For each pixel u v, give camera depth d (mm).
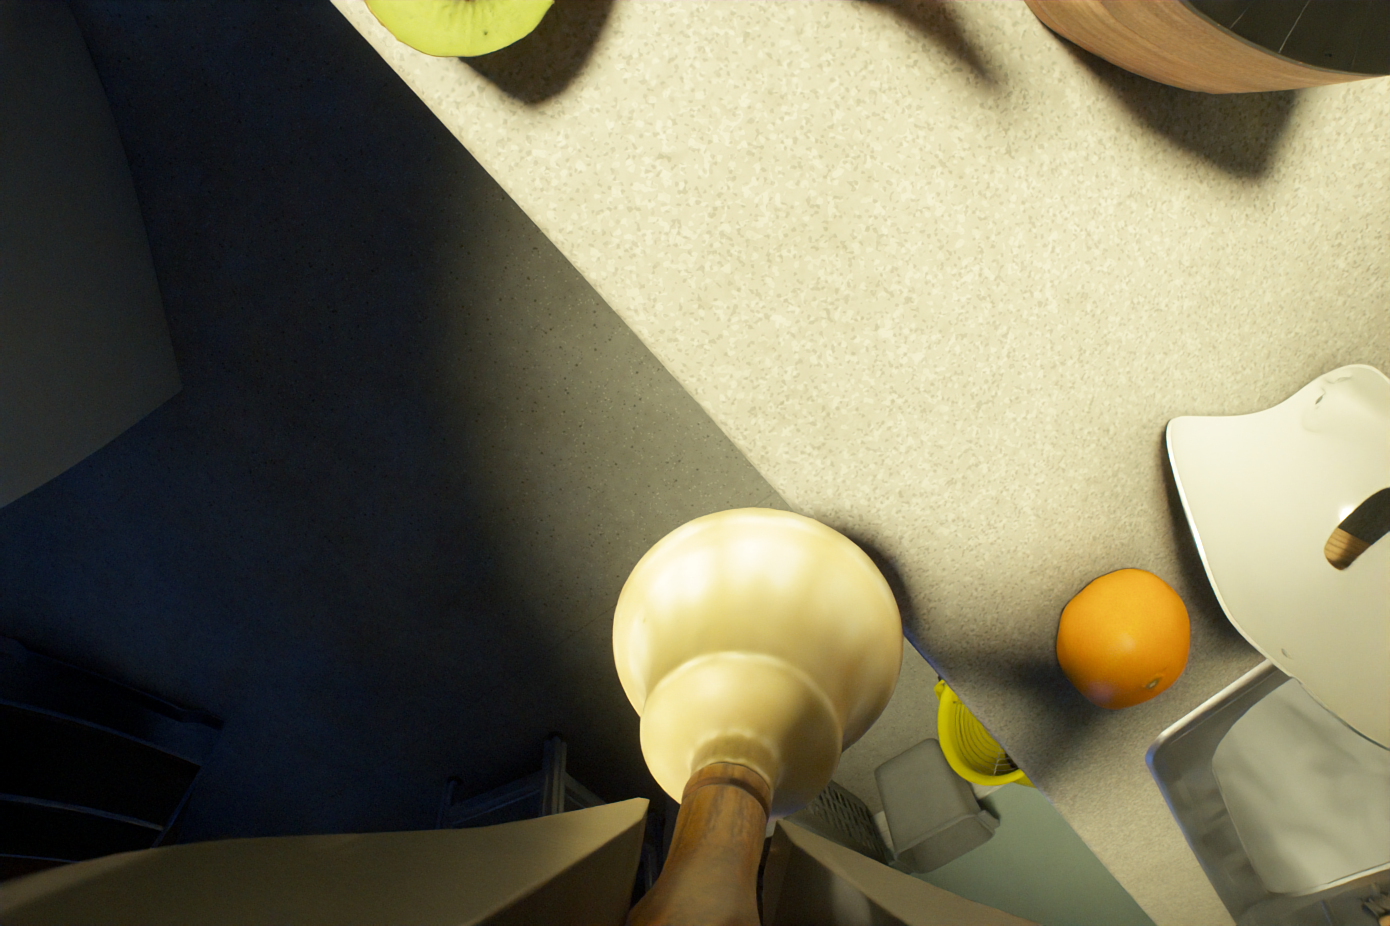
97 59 806
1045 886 1421
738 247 192
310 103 878
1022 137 183
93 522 1162
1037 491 245
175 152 875
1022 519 251
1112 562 269
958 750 1393
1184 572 280
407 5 122
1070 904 1352
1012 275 204
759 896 1722
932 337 212
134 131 853
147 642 1323
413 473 1198
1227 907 514
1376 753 553
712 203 186
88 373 818
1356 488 217
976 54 170
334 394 1108
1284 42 123
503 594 1346
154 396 972
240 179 912
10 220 701
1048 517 252
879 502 239
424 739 1536
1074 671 252
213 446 1121
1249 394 236
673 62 166
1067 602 277
